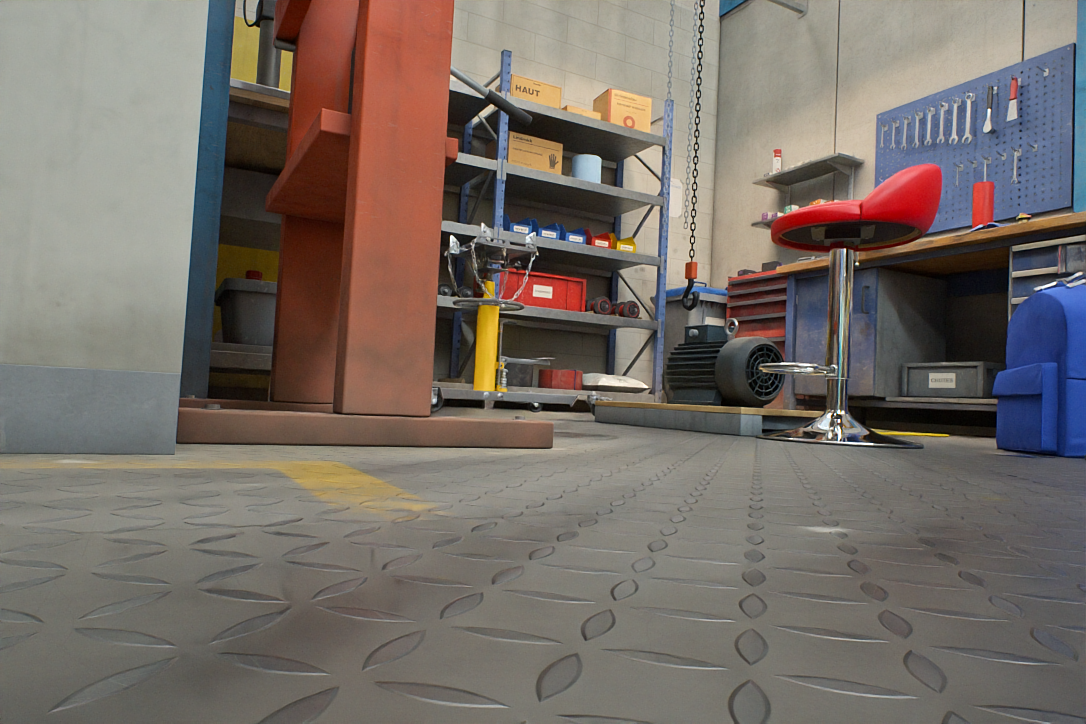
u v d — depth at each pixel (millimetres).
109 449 685
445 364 4663
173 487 494
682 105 5628
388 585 272
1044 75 3608
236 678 179
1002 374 1884
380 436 946
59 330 668
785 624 248
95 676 176
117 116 694
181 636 206
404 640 212
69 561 284
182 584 259
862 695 188
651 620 244
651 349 5442
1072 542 453
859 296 3659
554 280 4473
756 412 1997
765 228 5062
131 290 697
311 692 173
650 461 929
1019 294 2987
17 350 653
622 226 5338
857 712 177
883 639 236
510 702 173
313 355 1495
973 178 3891
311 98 1503
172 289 714
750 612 260
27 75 661
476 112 4474
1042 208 3576
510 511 463
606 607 257
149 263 705
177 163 718
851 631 243
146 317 702
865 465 1058
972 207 3885
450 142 1069
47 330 664
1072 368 1654
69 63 677
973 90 3925
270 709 163
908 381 3588
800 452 1314
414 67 983
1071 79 3500
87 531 340
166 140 714
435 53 997
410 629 222
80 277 678
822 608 270
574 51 5170
